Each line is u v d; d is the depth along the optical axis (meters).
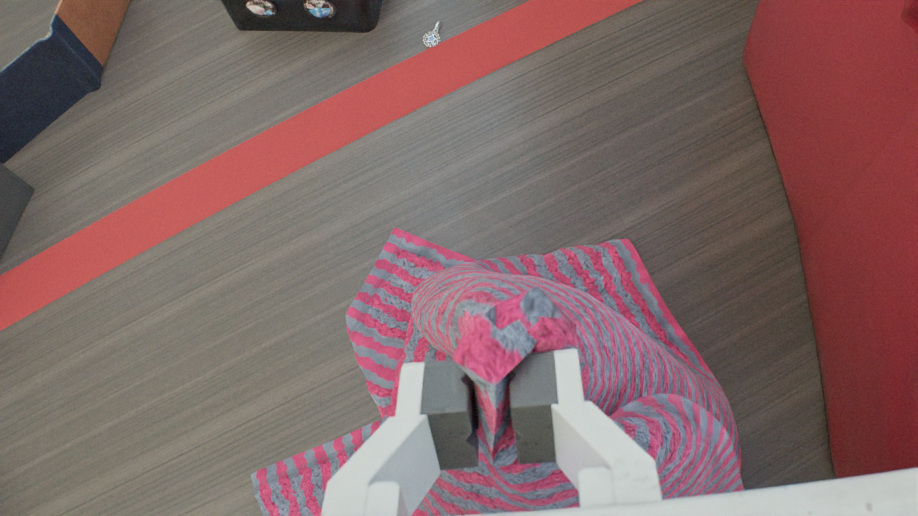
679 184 0.433
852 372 0.338
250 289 0.439
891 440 0.299
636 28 0.471
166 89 0.495
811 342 0.394
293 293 0.435
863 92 0.298
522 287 0.201
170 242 0.455
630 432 0.190
